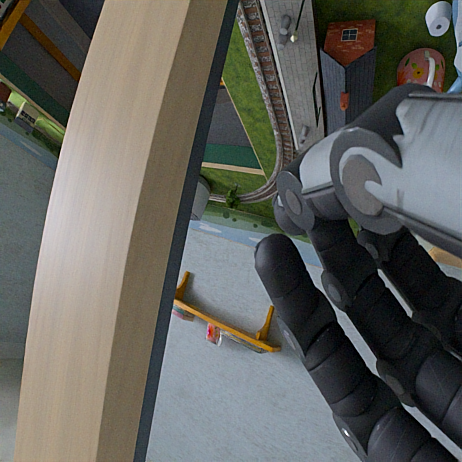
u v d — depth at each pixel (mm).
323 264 87
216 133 1854
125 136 203
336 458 982
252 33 482
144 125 192
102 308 190
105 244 197
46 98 1327
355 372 69
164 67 191
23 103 1267
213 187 1370
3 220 1593
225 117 1863
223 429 1235
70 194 238
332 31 394
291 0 369
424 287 77
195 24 200
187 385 1393
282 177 81
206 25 213
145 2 223
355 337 1101
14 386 1436
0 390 1331
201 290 1534
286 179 79
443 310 72
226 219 1565
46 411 220
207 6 209
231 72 609
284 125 702
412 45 367
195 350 1437
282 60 483
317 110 518
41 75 1649
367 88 401
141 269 197
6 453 988
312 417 1079
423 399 62
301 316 77
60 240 238
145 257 199
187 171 239
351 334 1113
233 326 1313
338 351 72
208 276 1541
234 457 1168
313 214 74
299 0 364
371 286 78
